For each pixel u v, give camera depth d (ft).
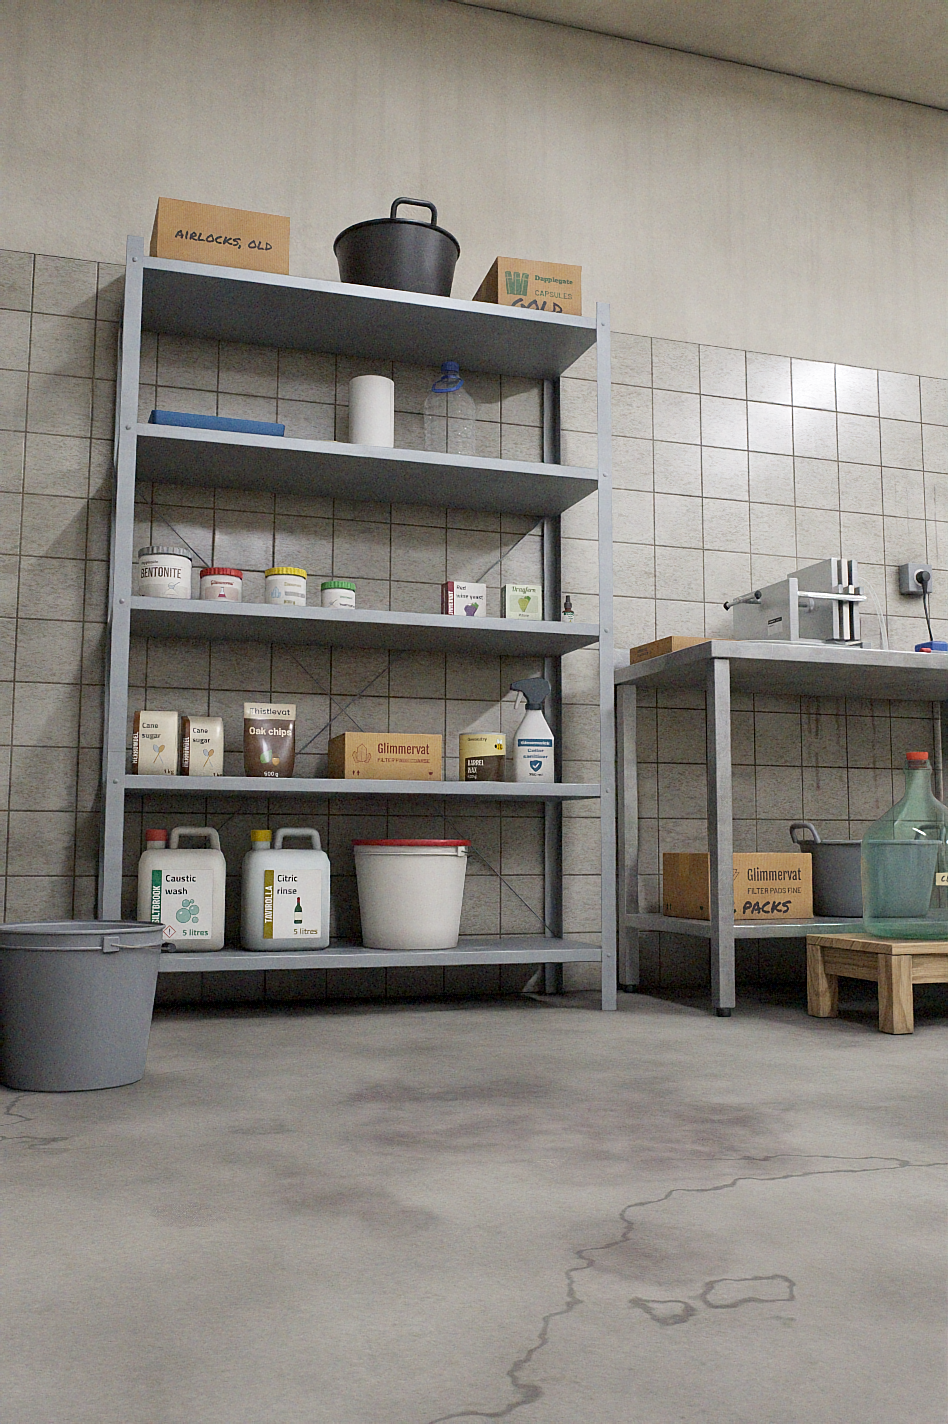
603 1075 6.777
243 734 9.451
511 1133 5.400
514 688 10.146
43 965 6.223
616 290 11.550
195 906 9.008
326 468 9.643
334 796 9.791
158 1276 3.574
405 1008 9.539
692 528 11.519
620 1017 9.077
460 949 9.403
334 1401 2.772
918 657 9.849
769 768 11.507
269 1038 8.023
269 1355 3.023
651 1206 4.303
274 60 10.763
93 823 9.659
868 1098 6.152
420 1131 5.432
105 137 10.246
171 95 10.452
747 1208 4.278
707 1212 4.232
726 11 11.453
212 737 9.449
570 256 11.441
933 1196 4.416
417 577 10.663
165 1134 5.341
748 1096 6.208
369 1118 5.686
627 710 10.860
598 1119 5.682
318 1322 3.238
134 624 9.341
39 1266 3.647
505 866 10.637
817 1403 2.763
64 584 9.776
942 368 12.600
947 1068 6.980
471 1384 2.865
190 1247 3.838
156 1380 2.872
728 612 11.543
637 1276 3.597
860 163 12.557
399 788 9.183
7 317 9.849
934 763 12.064
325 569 10.426
